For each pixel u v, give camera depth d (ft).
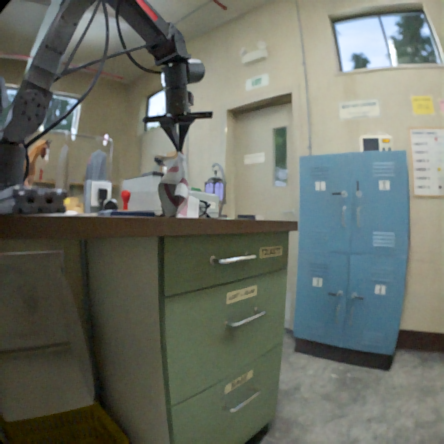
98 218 1.429
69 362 2.624
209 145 10.094
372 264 5.002
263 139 9.096
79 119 12.679
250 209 9.491
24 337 2.334
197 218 2.041
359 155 5.158
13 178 0.848
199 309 2.200
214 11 8.818
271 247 3.035
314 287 5.891
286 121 8.480
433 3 4.065
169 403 1.958
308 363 5.667
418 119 5.242
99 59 1.166
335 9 6.418
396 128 5.702
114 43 10.352
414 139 5.349
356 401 3.914
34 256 2.524
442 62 4.683
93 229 1.406
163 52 1.691
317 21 6.911
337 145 6.884
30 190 0.579
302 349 6.197
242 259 2.401
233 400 2.606
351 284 5.305
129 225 1.596
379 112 5.975
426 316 5.154
